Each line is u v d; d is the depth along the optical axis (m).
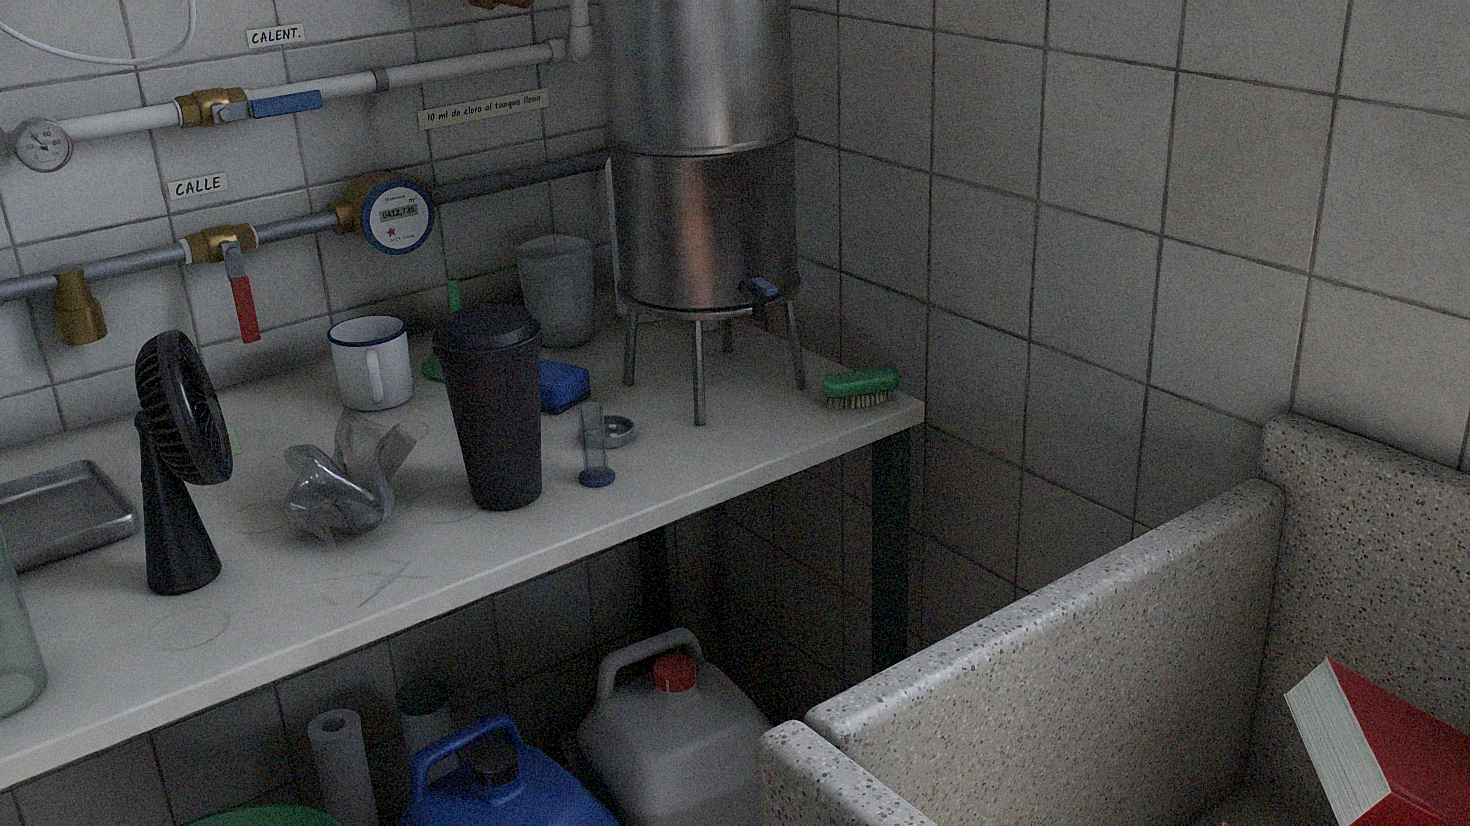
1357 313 1.118
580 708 2.013
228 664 1.038
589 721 1.630
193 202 1.442
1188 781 1.222
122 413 1.467
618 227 1.366
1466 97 0.999
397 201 1.487
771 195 1.319
